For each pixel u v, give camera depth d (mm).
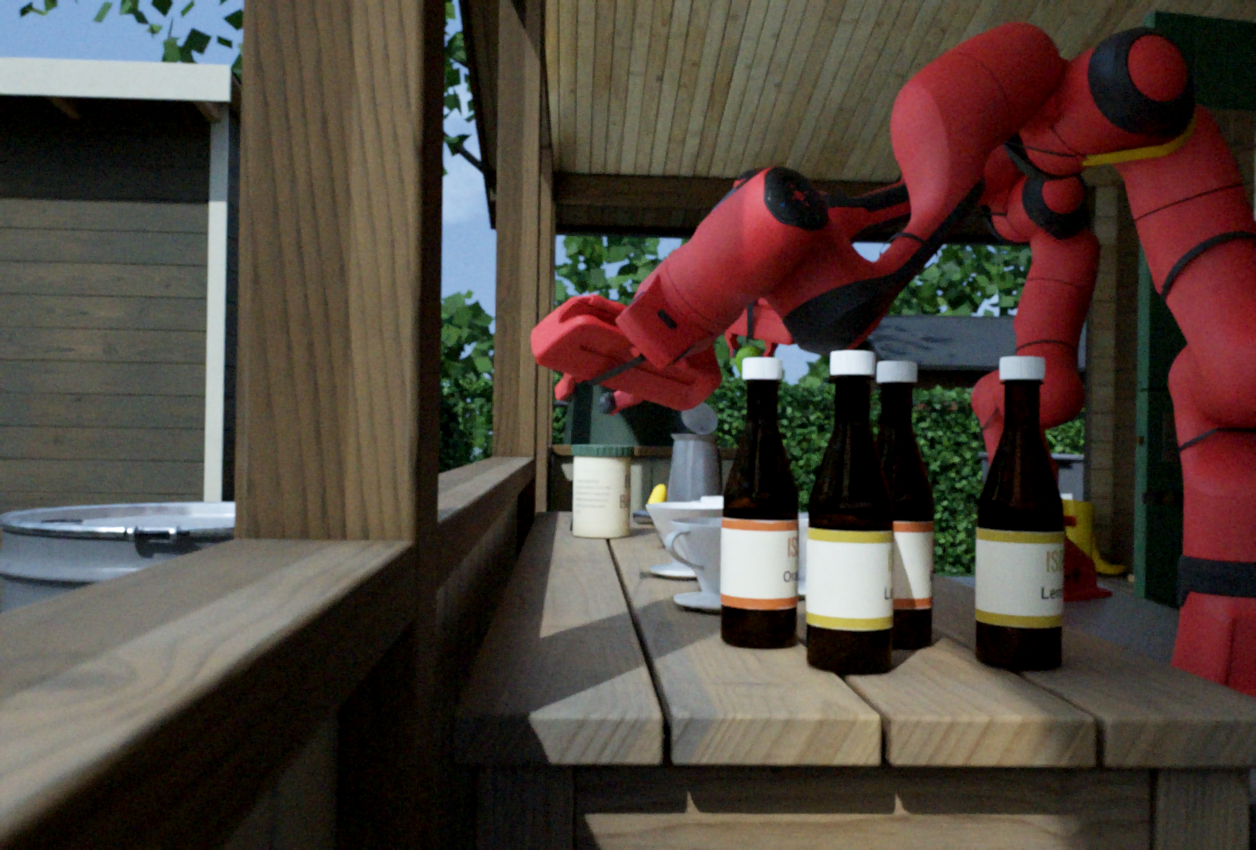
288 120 572
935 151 1144
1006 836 739
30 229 4985
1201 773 738
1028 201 1913
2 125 4977
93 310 4998
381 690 574
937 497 8861
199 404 5024
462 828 1270
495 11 3726
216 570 441
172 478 5017
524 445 2451
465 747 681
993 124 1156
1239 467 1229
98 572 1819
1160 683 803
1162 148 1206
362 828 574
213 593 381
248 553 502
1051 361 1900
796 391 8832
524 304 2451
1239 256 1203
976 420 8901
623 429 4955
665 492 2343
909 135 1165
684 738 689
